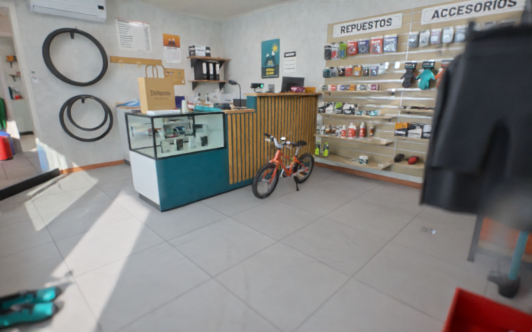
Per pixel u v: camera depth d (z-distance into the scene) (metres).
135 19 4.147
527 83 0.847
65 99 3.725
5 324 1.340
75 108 3.823
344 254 1.966
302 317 1.419
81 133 3.929
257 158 3.374
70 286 1.641
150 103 2.574
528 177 0.889
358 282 1.678
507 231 0.193
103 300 1.532
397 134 3.134
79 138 3.817
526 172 0.888
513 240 0.185
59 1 3.338
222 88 5.482
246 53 4.900
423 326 1.365
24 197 3.007
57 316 1.423
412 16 3.006
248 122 3.166
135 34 4.182
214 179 2.972
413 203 2.858
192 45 4.867
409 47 3.082
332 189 3.261
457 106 0.974
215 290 1.610
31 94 3.461
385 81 3.327
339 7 3.571
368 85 3.297
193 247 2.051
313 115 4.020
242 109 3.077
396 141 3.367
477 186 1.098
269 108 3.348
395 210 2.690
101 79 3.979
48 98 3.596
